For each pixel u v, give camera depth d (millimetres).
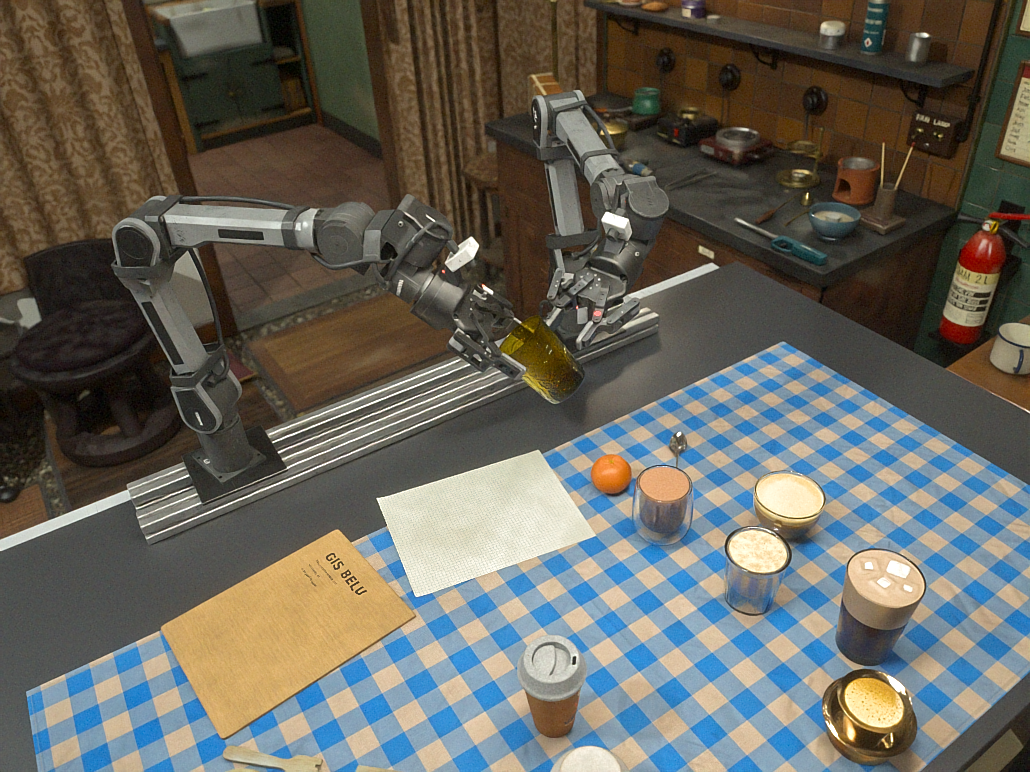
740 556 1009
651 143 2514
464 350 997
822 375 1461
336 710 958
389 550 1166
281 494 1275
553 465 1299
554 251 1446
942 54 1901
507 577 1115
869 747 875
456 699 964
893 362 1485
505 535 1179
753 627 1026
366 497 1260
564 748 906
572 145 1278
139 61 2732
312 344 3322
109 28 2617
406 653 1021
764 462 1279
